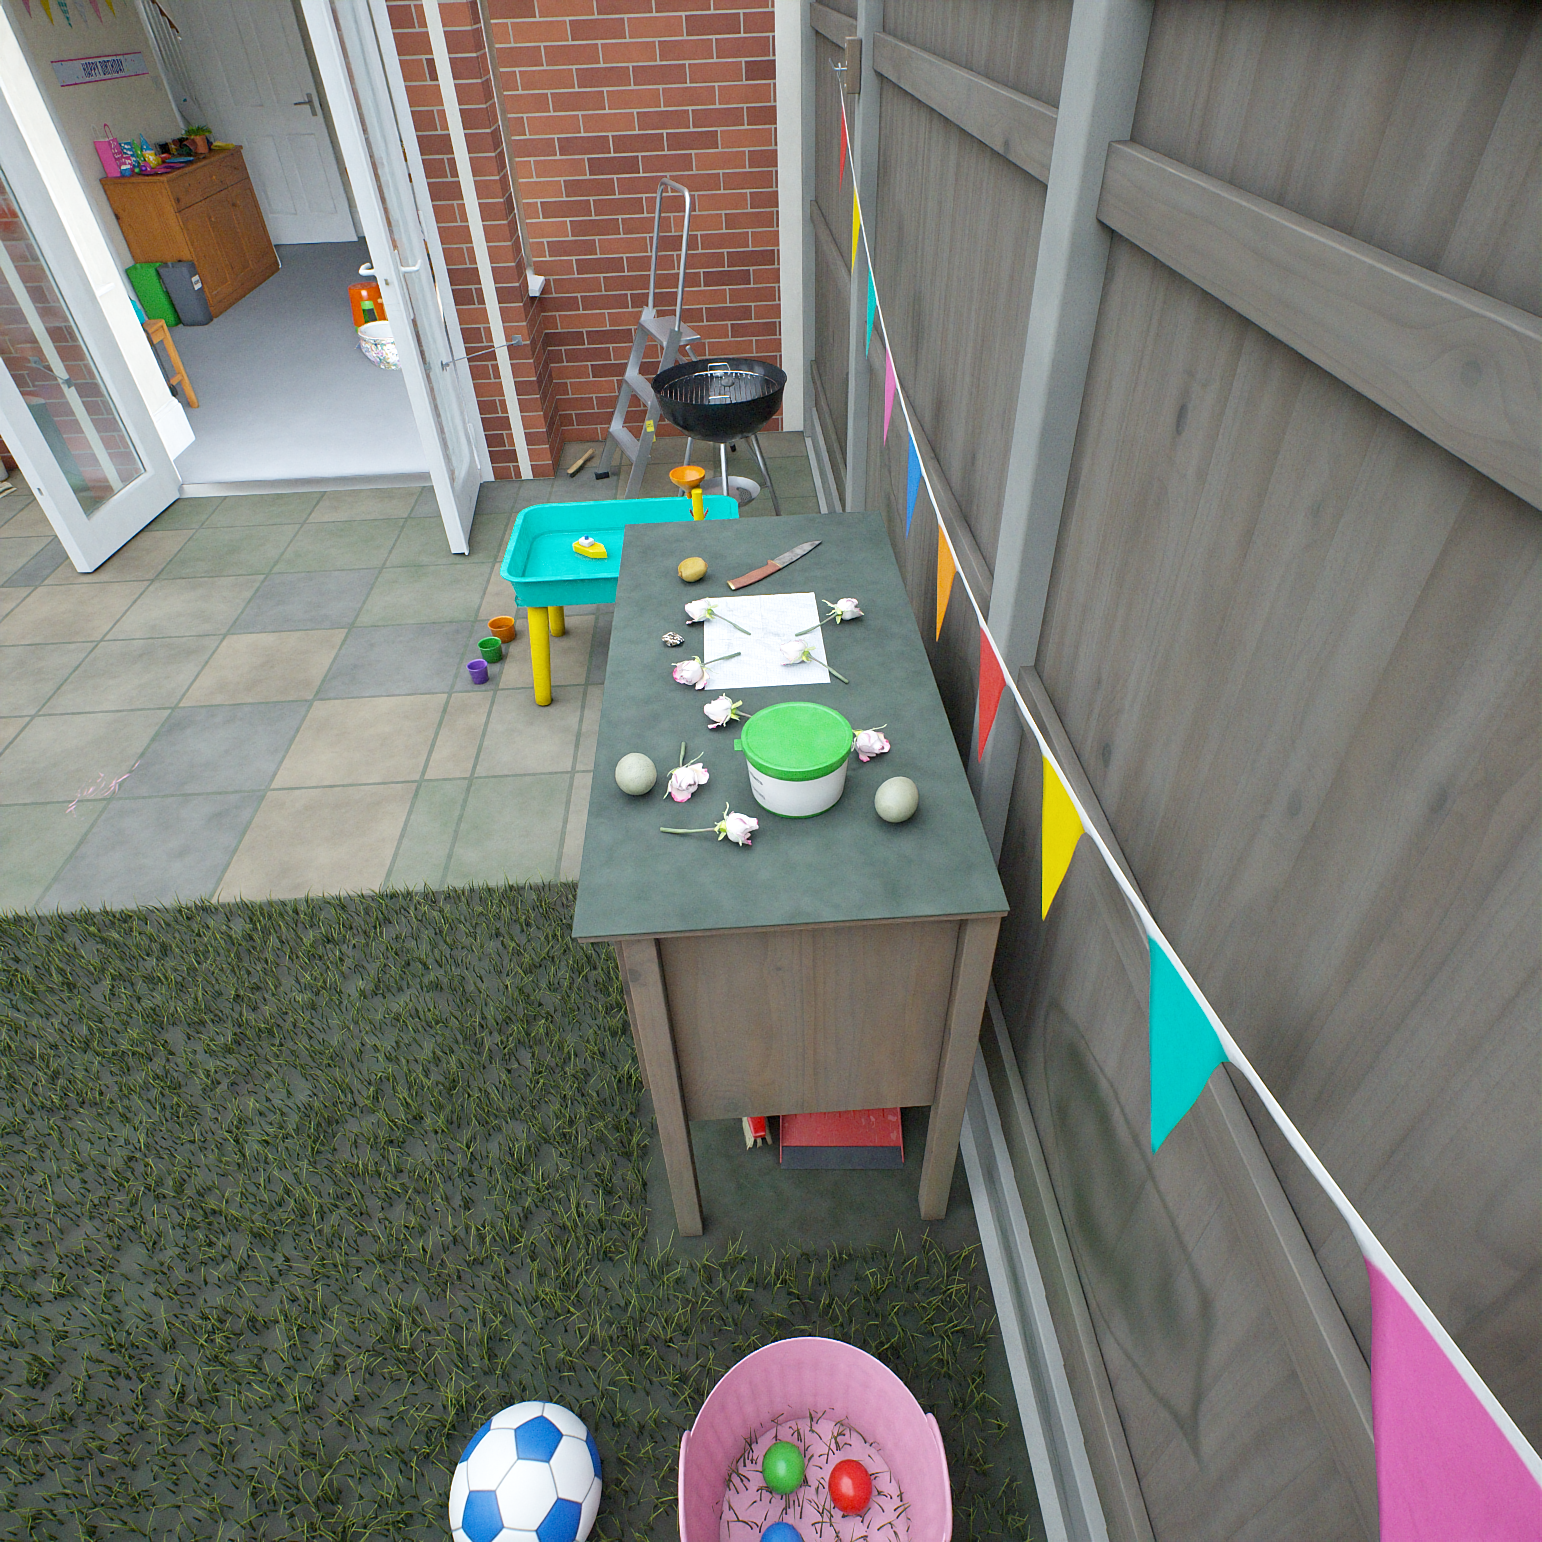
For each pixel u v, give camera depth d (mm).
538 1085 1997
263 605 3663
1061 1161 1431
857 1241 1790
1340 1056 724
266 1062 2127
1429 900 619
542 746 2948
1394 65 611
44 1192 1919
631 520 3197
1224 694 864
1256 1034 845
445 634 3462
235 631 3524
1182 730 953
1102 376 1100
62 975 2320
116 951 2342
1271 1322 850
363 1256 1800
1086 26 965
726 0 3729
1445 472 585
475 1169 1922
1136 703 1060
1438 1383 484
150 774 2908
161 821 2745
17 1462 1566
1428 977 625
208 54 7558
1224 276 782
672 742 1494
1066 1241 1418
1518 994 552
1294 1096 790
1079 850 1204
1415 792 627
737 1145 1941
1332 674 706
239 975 2297
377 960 2279
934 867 1273
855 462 3023
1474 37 547
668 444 4743
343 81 2889
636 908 1235
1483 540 558
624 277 4333
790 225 4235
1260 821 817
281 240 8395
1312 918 750
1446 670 593
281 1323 1697
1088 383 1143
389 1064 2112
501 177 3750
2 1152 1954
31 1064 2144
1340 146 666
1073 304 1095
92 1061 2145
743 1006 1402
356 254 8079
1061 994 1386
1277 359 754
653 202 4151
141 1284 1774
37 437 3620
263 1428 1596
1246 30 773
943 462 1938
